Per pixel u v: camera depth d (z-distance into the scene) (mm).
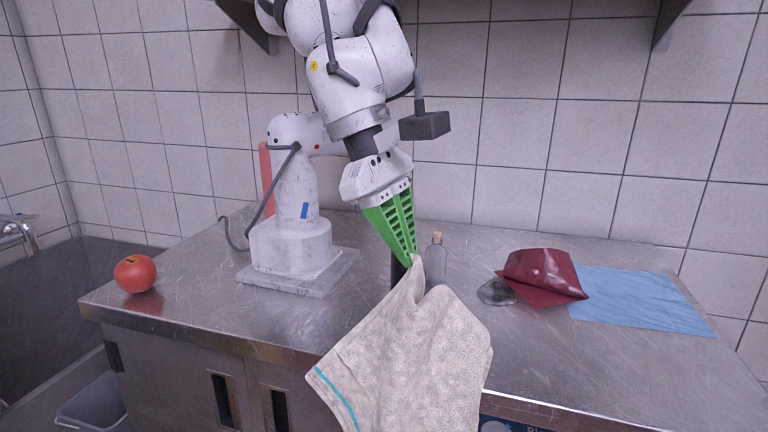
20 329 1327
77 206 1452
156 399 775
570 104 861
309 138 684
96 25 1158
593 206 918
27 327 1347
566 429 486
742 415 466
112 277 1518
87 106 1274
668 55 781
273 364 641
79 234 1491
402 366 471
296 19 479
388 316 539
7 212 1262
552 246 892
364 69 443
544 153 911
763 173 800
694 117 802
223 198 1237
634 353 566
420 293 549
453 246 894
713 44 754
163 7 1073
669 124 819
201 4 1038
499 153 941
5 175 1246
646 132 836
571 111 865
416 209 1054
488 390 505
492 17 849
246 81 1075
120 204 1381
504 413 506
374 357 544
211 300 697
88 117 1289
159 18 1088
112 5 1119
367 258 842
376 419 510
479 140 945
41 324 1389
